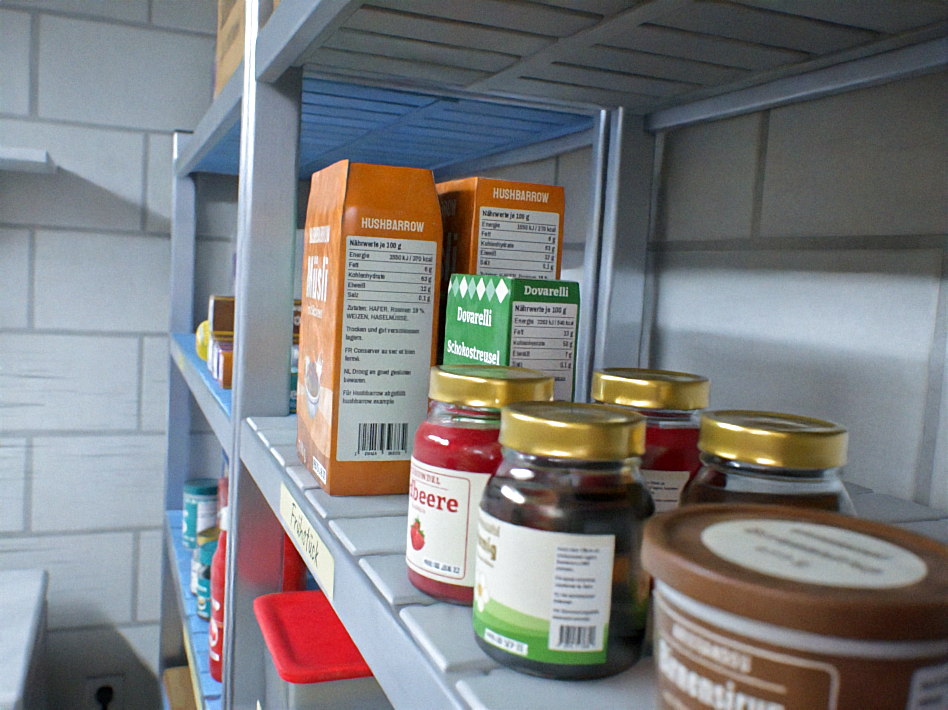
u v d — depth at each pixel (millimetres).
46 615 1862
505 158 1363
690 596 224
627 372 473
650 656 368
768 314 872
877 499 677
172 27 1996
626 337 1032
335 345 579
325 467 596
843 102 789
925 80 709
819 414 806
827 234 803
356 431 590
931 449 698
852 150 778
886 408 737
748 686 218
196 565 1511
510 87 918
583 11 656
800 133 838
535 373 439
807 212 827
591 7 633
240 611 901
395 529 525
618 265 1018
